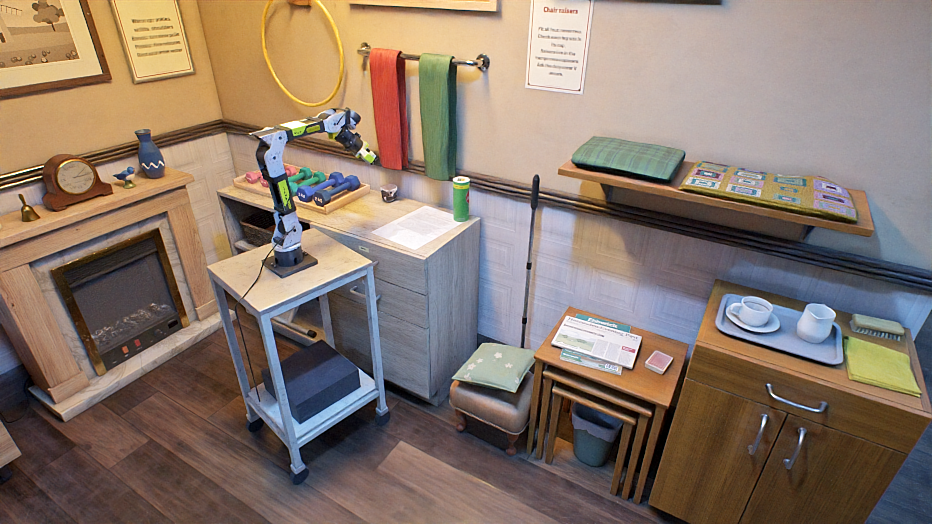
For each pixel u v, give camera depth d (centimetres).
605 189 179.4
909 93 132.5
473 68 192.6
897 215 144.8
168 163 263.2
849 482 139.9
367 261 182.1
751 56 146.5
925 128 133.8
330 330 227.6
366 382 212.8
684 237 178.7
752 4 141.3
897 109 135.0
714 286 172.0
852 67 136.1
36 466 201.8
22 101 205.5
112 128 236.4
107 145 236.4
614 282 200.5
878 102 136.4
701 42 151.3
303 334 256.3
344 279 175.7
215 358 257.8
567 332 191.8
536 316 228.1
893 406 125.8
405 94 208.9
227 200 245.0
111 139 237.2
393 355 220.7
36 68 205.9
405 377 223.0
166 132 258.1
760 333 149.5
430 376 216.7
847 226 127.1
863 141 141.6
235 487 194.5
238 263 180.1
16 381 227.8
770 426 144.9
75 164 212.1
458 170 214.3
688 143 165.0
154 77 245.4
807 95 143.6
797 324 147.9
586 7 163.2
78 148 226.7
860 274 153.8
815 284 163.4
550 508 188.1
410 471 201.3
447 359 226.4
